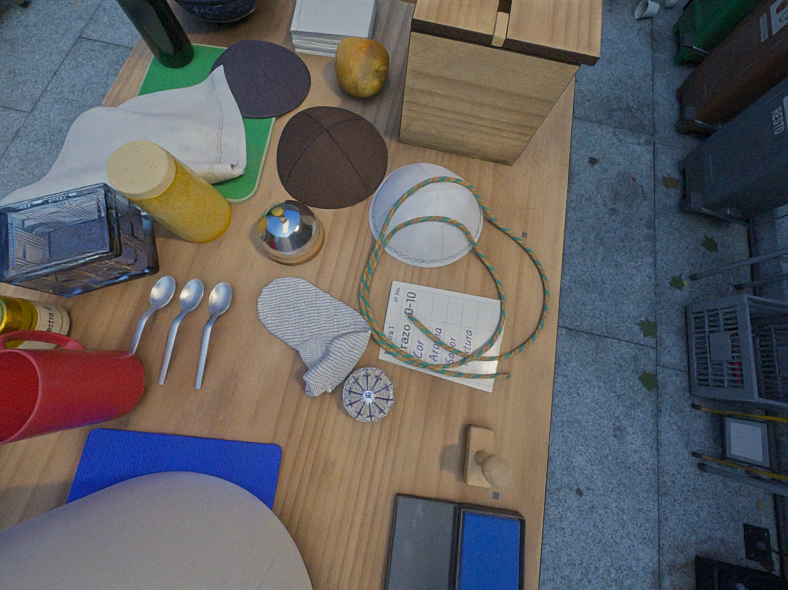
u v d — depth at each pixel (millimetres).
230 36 475
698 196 1278
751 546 1079
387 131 443
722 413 1148
